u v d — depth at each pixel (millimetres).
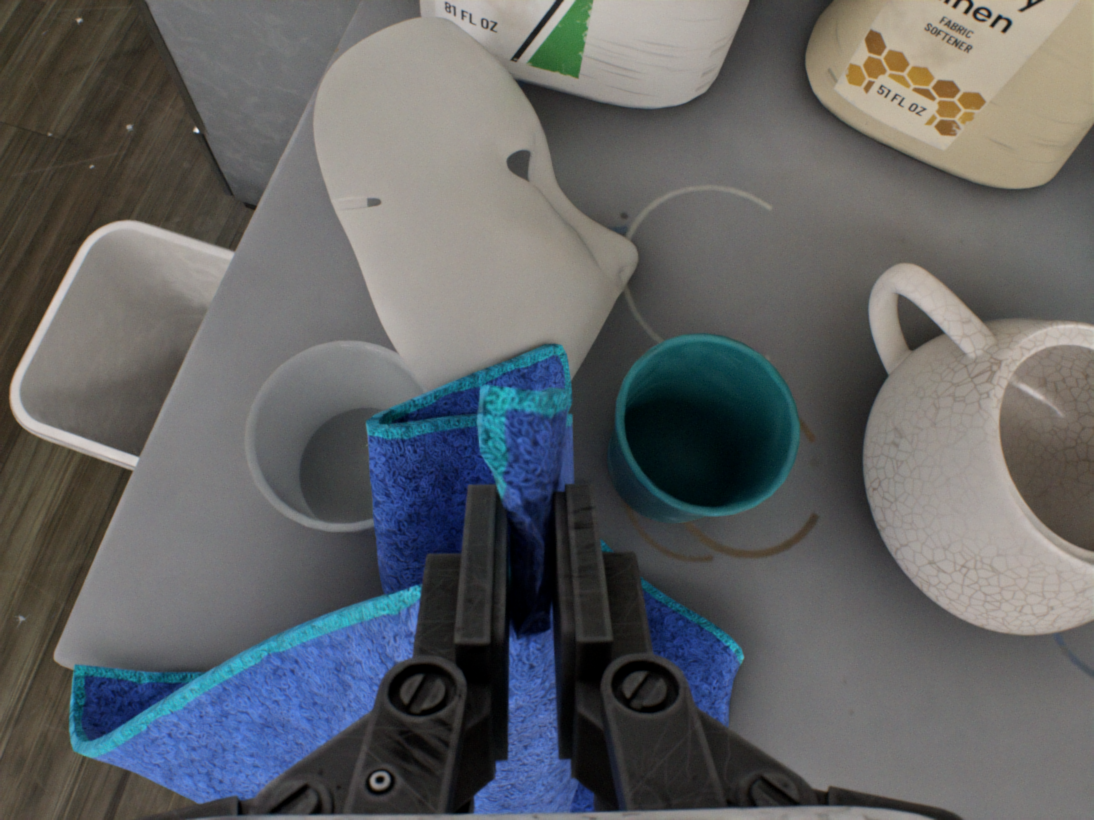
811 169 405
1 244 1300
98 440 1005
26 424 837
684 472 353
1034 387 365
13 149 1349
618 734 106
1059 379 358
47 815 1074
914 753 330
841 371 375
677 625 321
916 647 342
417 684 113
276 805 100
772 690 332
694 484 352
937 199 407
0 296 1275
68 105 1382
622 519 347
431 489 273
